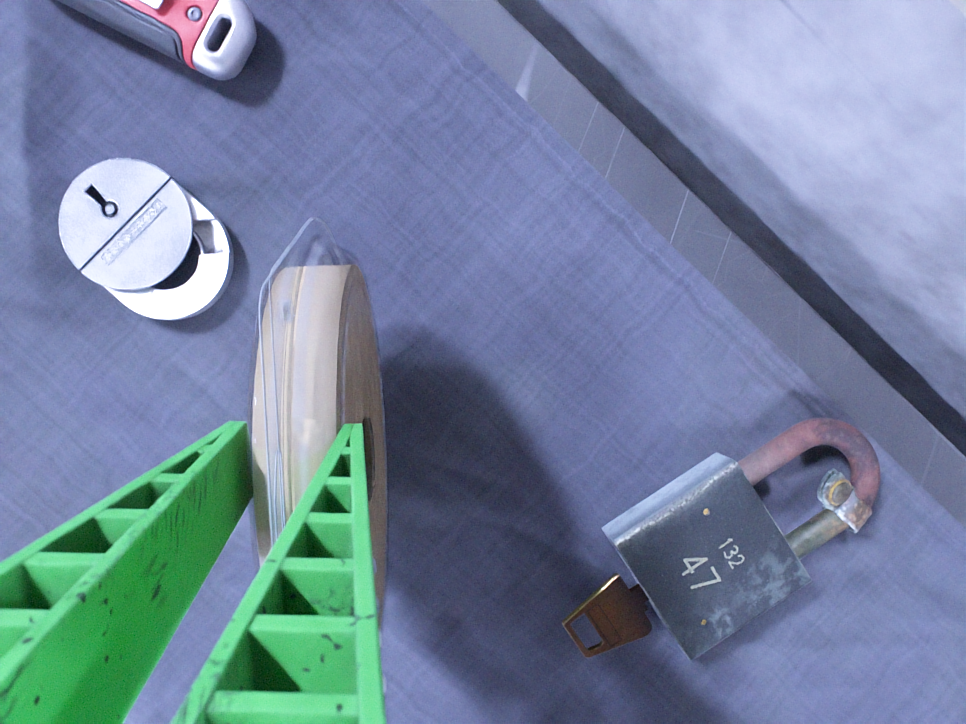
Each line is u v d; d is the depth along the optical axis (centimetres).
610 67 33.3
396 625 28.8
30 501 28.1
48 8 27.5
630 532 26.8
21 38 27.5
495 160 28.3
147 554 12.4
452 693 29.0
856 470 27.9
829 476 27.3
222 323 28.2
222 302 28.1
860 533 29.4
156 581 12.7
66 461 28.1
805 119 25.5
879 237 27.9
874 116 22.7
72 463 28.1
